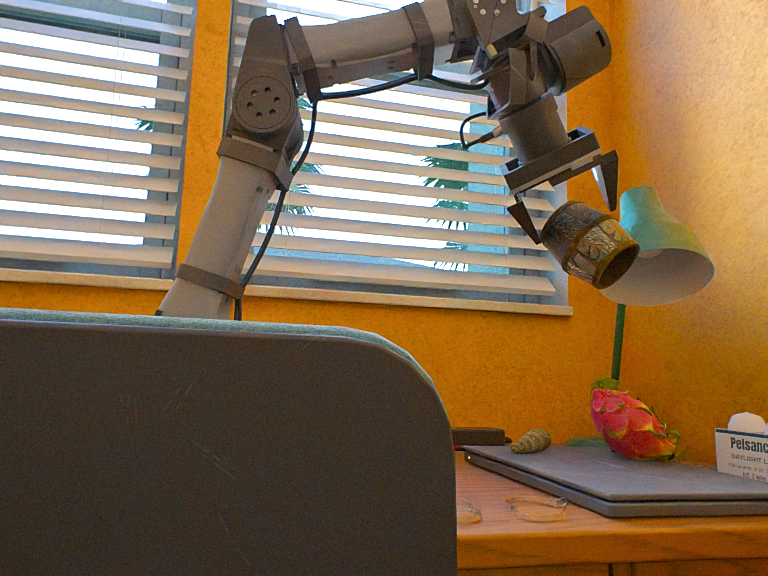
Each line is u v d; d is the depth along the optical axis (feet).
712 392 3.328
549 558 1.600
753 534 1.768
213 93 3.680
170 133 3.968
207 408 0.974
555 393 3.998
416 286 4.186
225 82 3.740
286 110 1.924
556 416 3.978
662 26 3.939
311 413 1.027
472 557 1.548
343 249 3.879
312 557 0.997
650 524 1.749
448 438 1.101
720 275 3.329
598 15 4.492
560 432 3.970
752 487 2.024
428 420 1.093
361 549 1.025
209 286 1.883
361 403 1.057
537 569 1.639
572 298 4.125
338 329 1.137
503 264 4.141
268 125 1.915
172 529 0.936
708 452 3.328
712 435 3.309
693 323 3.493
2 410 0.884
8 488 0.875
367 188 3.963
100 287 3.358
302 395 1.026
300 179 3.870
